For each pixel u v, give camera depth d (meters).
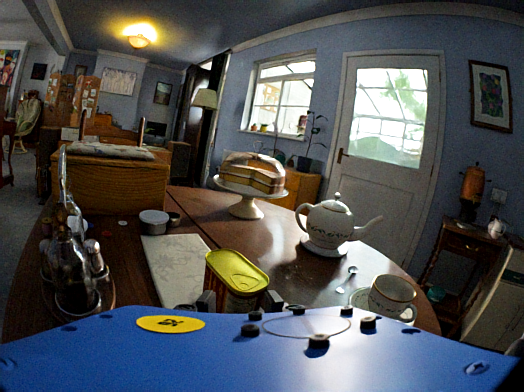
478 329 0.349
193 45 3.585
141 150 0.583
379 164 1.592
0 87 0.944
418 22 1.213
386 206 1.506
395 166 1.474
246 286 0.234
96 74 3.965
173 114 5.782
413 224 1.289
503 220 0.569
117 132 1.031
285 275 0.395
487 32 0.656
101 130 0.967
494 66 0.685
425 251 1.158
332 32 1.992
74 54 3.651
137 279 0.287
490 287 0.444
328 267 0.441
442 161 1.147
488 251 0.532
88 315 0.153
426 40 1.187
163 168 0.550
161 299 0.258
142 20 2.573
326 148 2.034
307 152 2.004
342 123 1.907
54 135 1.476
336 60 1.964
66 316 0.135
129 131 1.070
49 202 0.403
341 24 1.894
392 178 1.487
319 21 2.079
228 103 3.534
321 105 2.107
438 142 1.173
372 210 1.603
